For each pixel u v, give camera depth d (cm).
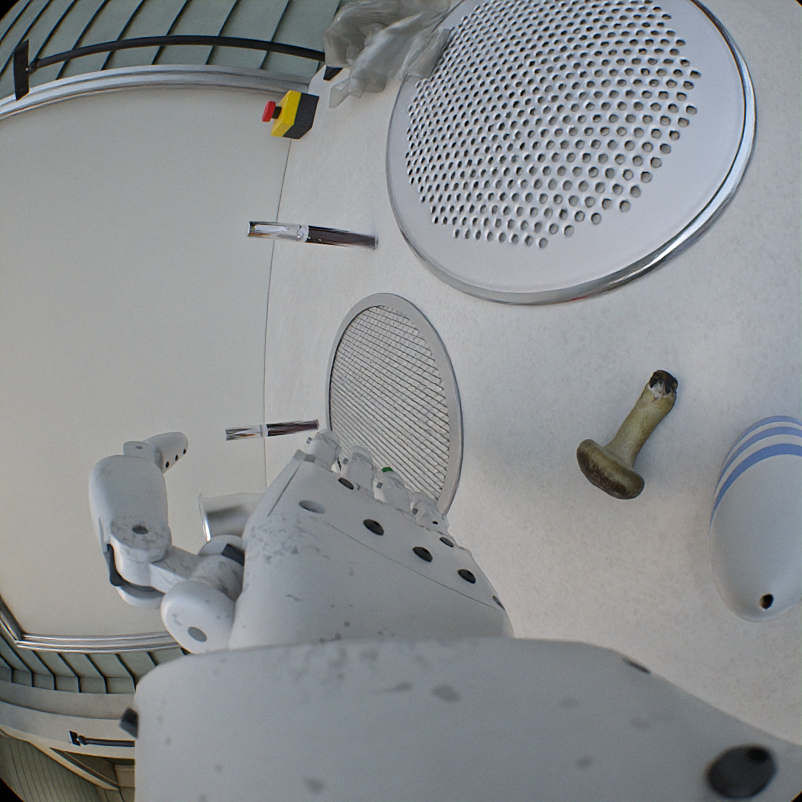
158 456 10.8
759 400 9.8
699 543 12.0
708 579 11.3
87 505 52.2
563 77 14.0
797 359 8.1
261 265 61.9
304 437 51.5
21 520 41.1
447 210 23.8
